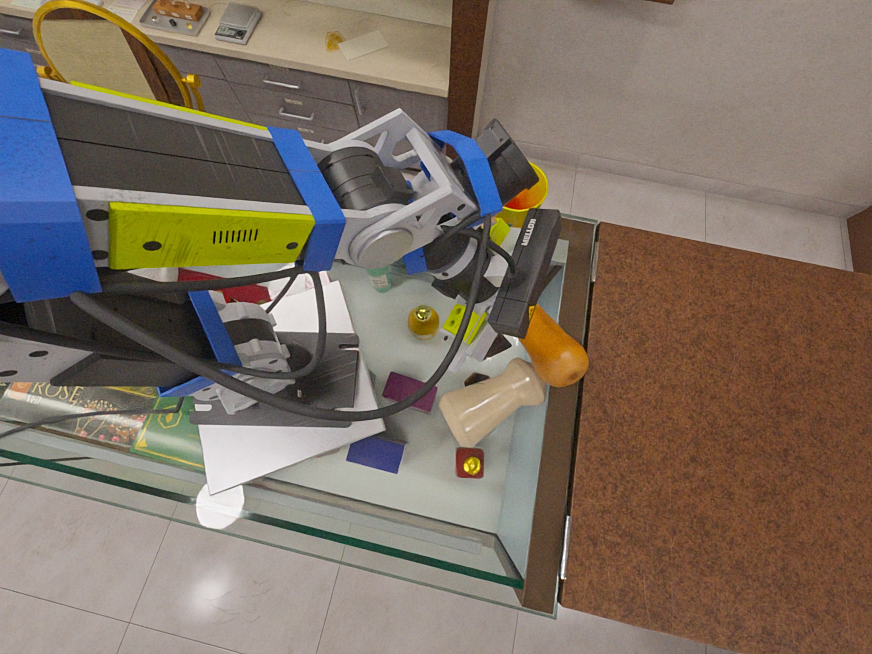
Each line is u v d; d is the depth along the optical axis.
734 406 0.508
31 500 1.228
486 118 1.549
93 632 1.121
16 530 1.200
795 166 1.439
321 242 0.205
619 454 0.486
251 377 0.333
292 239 0.194
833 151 1.346
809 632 0.430
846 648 0.426
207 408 0.479
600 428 0.496
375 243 0.230
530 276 0.314
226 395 0.333
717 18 1.048
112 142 0.147
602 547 0.453
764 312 0.552
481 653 1.122
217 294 0.323
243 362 0.305
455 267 0.334
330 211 0.200
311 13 1.238
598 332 0.538
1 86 0.127
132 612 1.138
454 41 1.009
